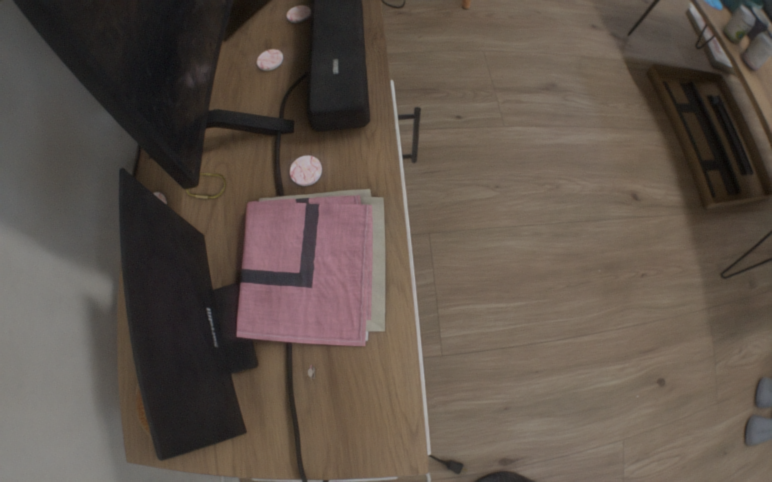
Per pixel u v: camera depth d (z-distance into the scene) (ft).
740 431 2.862
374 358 1.475
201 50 1.434
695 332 3.195
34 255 1.200
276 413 1.421
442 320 3.302
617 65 4.049
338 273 1.518
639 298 3.308
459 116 3.813
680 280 3.341
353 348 1.486
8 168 1.023
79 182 1.536
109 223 1.806
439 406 3.116
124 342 1.489
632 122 3.821
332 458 1.375
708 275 3.345
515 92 3.897
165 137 1.181
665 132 3.798
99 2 0.706
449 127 3.779
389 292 1.540
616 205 3.554
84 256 1.571
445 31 4.138
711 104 3.925
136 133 1.052
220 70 1.855
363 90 1.583
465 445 3.023
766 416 2.866
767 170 3.702
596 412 3.051
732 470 2.744
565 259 3.420
